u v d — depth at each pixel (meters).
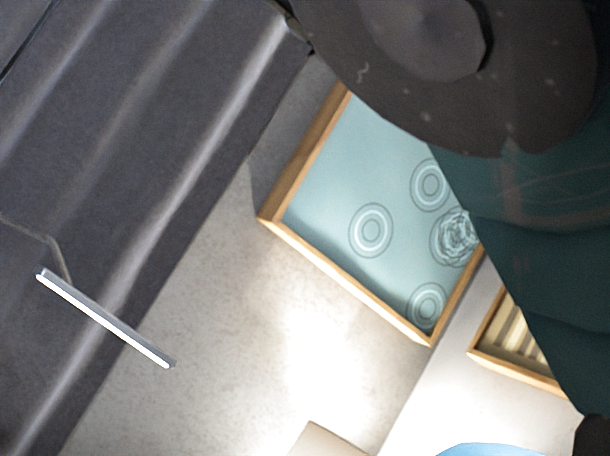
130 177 2.698
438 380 3.064
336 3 0.064
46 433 2.629
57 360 2.576
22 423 2.541
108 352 2.686
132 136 2.706
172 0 2.712
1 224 2.575
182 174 2.710
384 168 2.973
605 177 0.060
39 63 2.566
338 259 2.926
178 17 2.709
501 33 0.058
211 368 2.842
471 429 2.892
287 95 2.923
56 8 2.598
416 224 3.019
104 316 2.034
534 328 0.070
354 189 2.933
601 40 0.055
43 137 2.625
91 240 2.649
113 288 2.644
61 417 2.641
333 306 2.991
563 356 0.069
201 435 2.833
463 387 2.990
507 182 0.063
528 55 0.057
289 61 2.882
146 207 2.671
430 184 3.039
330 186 2.906
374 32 0.063
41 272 1.987
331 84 2.979
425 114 0.064
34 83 2.561
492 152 0.063
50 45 2.577
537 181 0.061
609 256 0.062
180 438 2.808
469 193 0.067
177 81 2.758
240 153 2.817
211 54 2.779
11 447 2.535
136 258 2.682
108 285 2.630
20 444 2.563
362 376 3.034
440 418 2.983
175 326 2.798
